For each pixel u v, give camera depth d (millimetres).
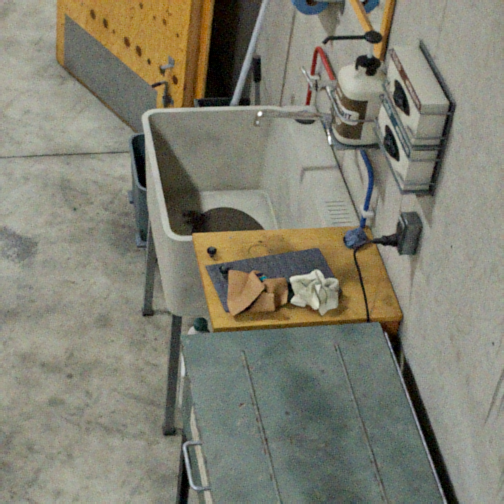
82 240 4550
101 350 4147
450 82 2722
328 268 3226
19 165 4842
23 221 4595
